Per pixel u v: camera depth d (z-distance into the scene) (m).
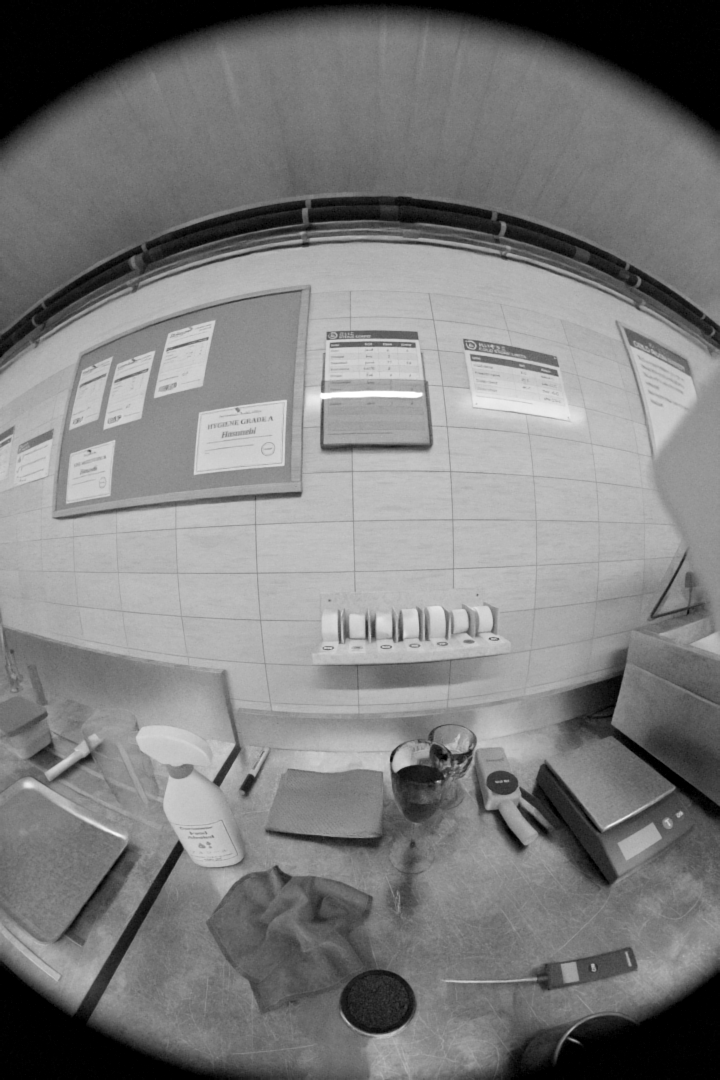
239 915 0.150
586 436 0.528
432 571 0.537
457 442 0.528
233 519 0.531
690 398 0.517
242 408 0.511
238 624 0.539
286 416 0.514
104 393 0.505
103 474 0.513
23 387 0.504
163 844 0.233
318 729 0.526
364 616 0.487
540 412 0.522
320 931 0.132
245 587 0.536
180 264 0.470
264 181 0.409
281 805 0.357
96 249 0.426
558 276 0.507
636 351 0.512
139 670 0.520
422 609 0.531
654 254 0.406
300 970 0.093
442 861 0.251
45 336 0.496
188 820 0.213
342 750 0.528
